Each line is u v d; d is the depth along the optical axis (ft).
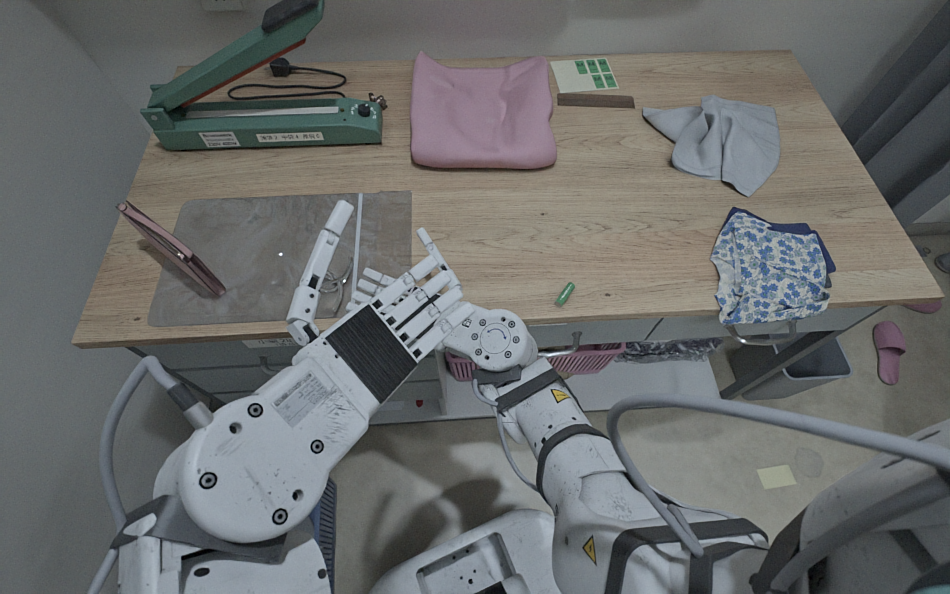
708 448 4.958
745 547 1.003
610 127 3.315
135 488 3.704
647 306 2.620
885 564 0.607
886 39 3.783
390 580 3.258
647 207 2.966
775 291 2.621
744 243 2.729
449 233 2.844
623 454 0.876
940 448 0.443
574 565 1.260
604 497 1.398
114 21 3.266
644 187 3.047
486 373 1.969
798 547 0.768
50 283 3.029
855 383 5.334
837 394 5.267
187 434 4.431
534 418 1.778
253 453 0.872
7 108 2.797
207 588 0.812
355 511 4.611
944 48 3.347
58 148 3.145
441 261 2.337
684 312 2.630
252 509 0.835
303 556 0.937
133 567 0.801
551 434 1.668
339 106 3.106
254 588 0.847
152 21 3.282
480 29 3.489
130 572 0.816
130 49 3.445
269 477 0.875
